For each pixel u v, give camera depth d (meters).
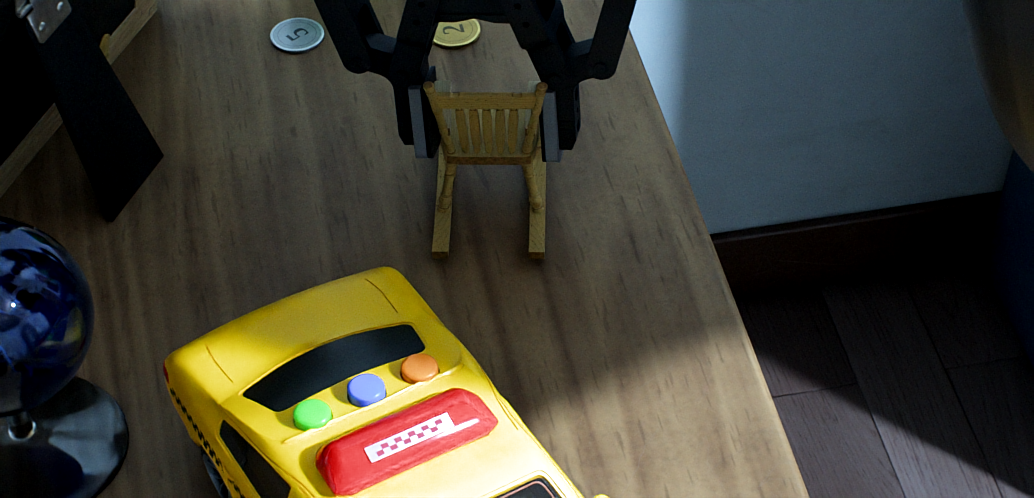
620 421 0.806
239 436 0.717
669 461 0.792
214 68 0.948
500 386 0.818
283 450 0.697
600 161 0.902
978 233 1.781
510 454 0.696
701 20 1.523
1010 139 0.574
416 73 0.835
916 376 1.731
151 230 0.879
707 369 0.822
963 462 1.669
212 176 0.900
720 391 0.815
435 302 0.849
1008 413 1.702
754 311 1.783
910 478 1.659
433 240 0.861
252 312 0.768
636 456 0.794
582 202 0.886
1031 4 0.519
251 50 0.956
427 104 0.848
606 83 0.936
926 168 1.714
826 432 1.693
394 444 0.686
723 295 0.849
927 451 1.677
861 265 1.786
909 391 1.720
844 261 1.777
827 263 1.774
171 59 0.952
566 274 0.858
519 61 0.947
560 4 0.835
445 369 0.720
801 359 1.746
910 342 1.756
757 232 1.728
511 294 0.851
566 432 0.802
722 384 0.817
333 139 0.915
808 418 1.703
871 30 1.566
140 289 0.856
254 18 0.971
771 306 1.787
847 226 1.738
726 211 1.710
